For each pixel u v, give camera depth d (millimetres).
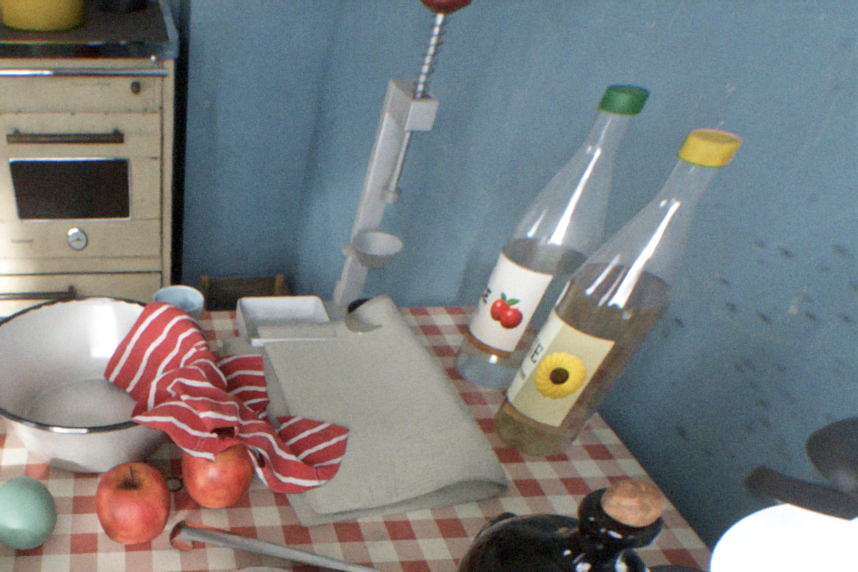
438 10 531
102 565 534
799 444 518
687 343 617
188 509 579
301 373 681
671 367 637
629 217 681
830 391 494
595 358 539
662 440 651
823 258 494
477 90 957
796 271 515
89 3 1722
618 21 684
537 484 609
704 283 596
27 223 1720
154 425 518
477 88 957
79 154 1594
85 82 1486
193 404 524
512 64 870
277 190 1898
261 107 1721
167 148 1611
